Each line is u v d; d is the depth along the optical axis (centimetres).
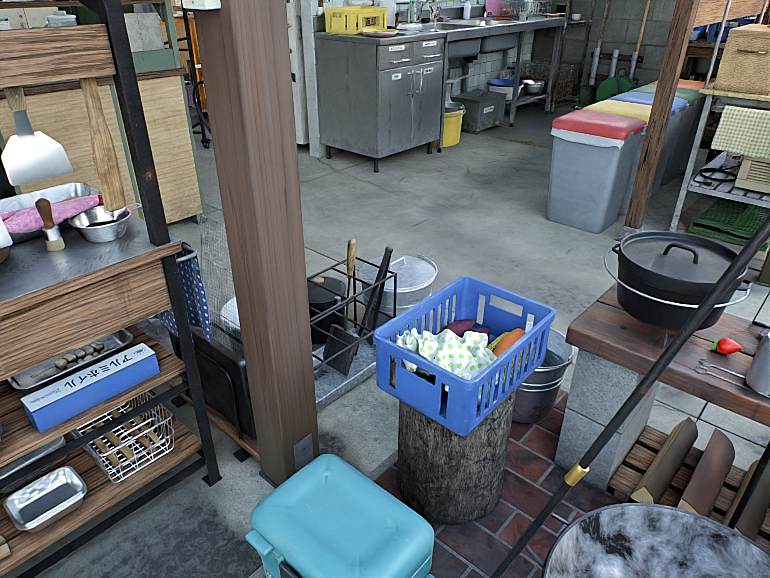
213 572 129.3
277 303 120.2
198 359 162.6
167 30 259.1
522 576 127.6
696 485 136.5
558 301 235.9
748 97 243.3
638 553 105.1
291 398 134.4
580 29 552.5
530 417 168.9
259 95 99.5
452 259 269.6
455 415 111.2
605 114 290.0
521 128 493.1
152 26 258.3
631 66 528.2
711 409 178.2
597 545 104.4
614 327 134.1
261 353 127.4
